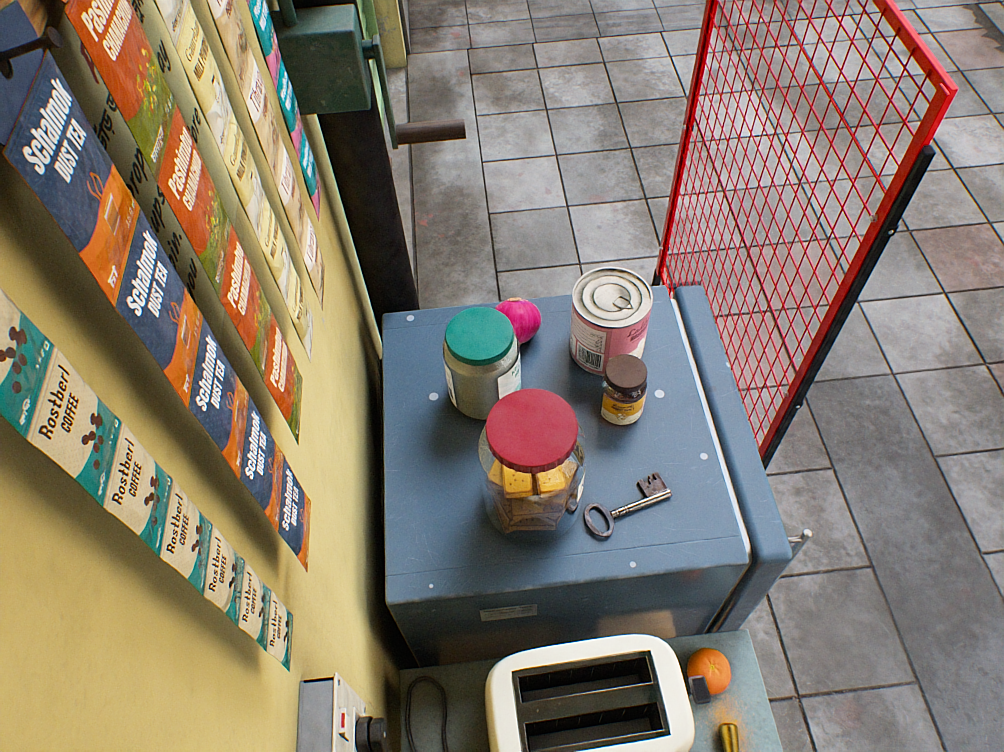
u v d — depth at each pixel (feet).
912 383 7.612
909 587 6.435
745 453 3.551
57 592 1.093
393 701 3.926
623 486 3.458
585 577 3.219
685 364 3.837
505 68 10.897
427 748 3.548
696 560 3.248
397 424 3.683
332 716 2.206
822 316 8.134
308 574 2.500
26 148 0.971
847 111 10.110
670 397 3.727
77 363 1.212
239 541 1.875
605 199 9.279
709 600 3.624
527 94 10.535
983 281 8.348
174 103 1.512
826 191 9.239
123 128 1.460
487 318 3.410
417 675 3.736
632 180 9.464
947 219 8.906
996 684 5.975
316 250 2.673
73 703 1.103
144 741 1.298
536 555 3.282
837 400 7.524
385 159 3.469
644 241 8.852
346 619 3.008
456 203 9.308
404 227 9.093
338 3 2.791
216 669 1.645
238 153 1.877
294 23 2.661
